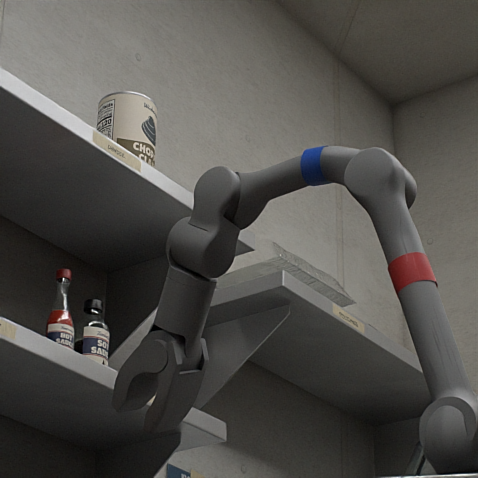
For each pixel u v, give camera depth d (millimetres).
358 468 3227
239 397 2893
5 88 2055
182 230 1733
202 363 1778
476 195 3634
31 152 2219
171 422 1767
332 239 3421
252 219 1750
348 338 2838
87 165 2254
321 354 2918
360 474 3227
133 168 2273
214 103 3125
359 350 2895
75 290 2540
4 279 2388
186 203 2376
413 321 1503
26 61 2599
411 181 1628
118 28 2885
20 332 2029
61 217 2419
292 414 3049
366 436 3299
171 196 2346
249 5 3386
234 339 2739
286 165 1697
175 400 1743
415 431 3250
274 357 2937
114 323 2559
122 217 2416
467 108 3766
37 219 2427
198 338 1751
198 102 3070
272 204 3221
